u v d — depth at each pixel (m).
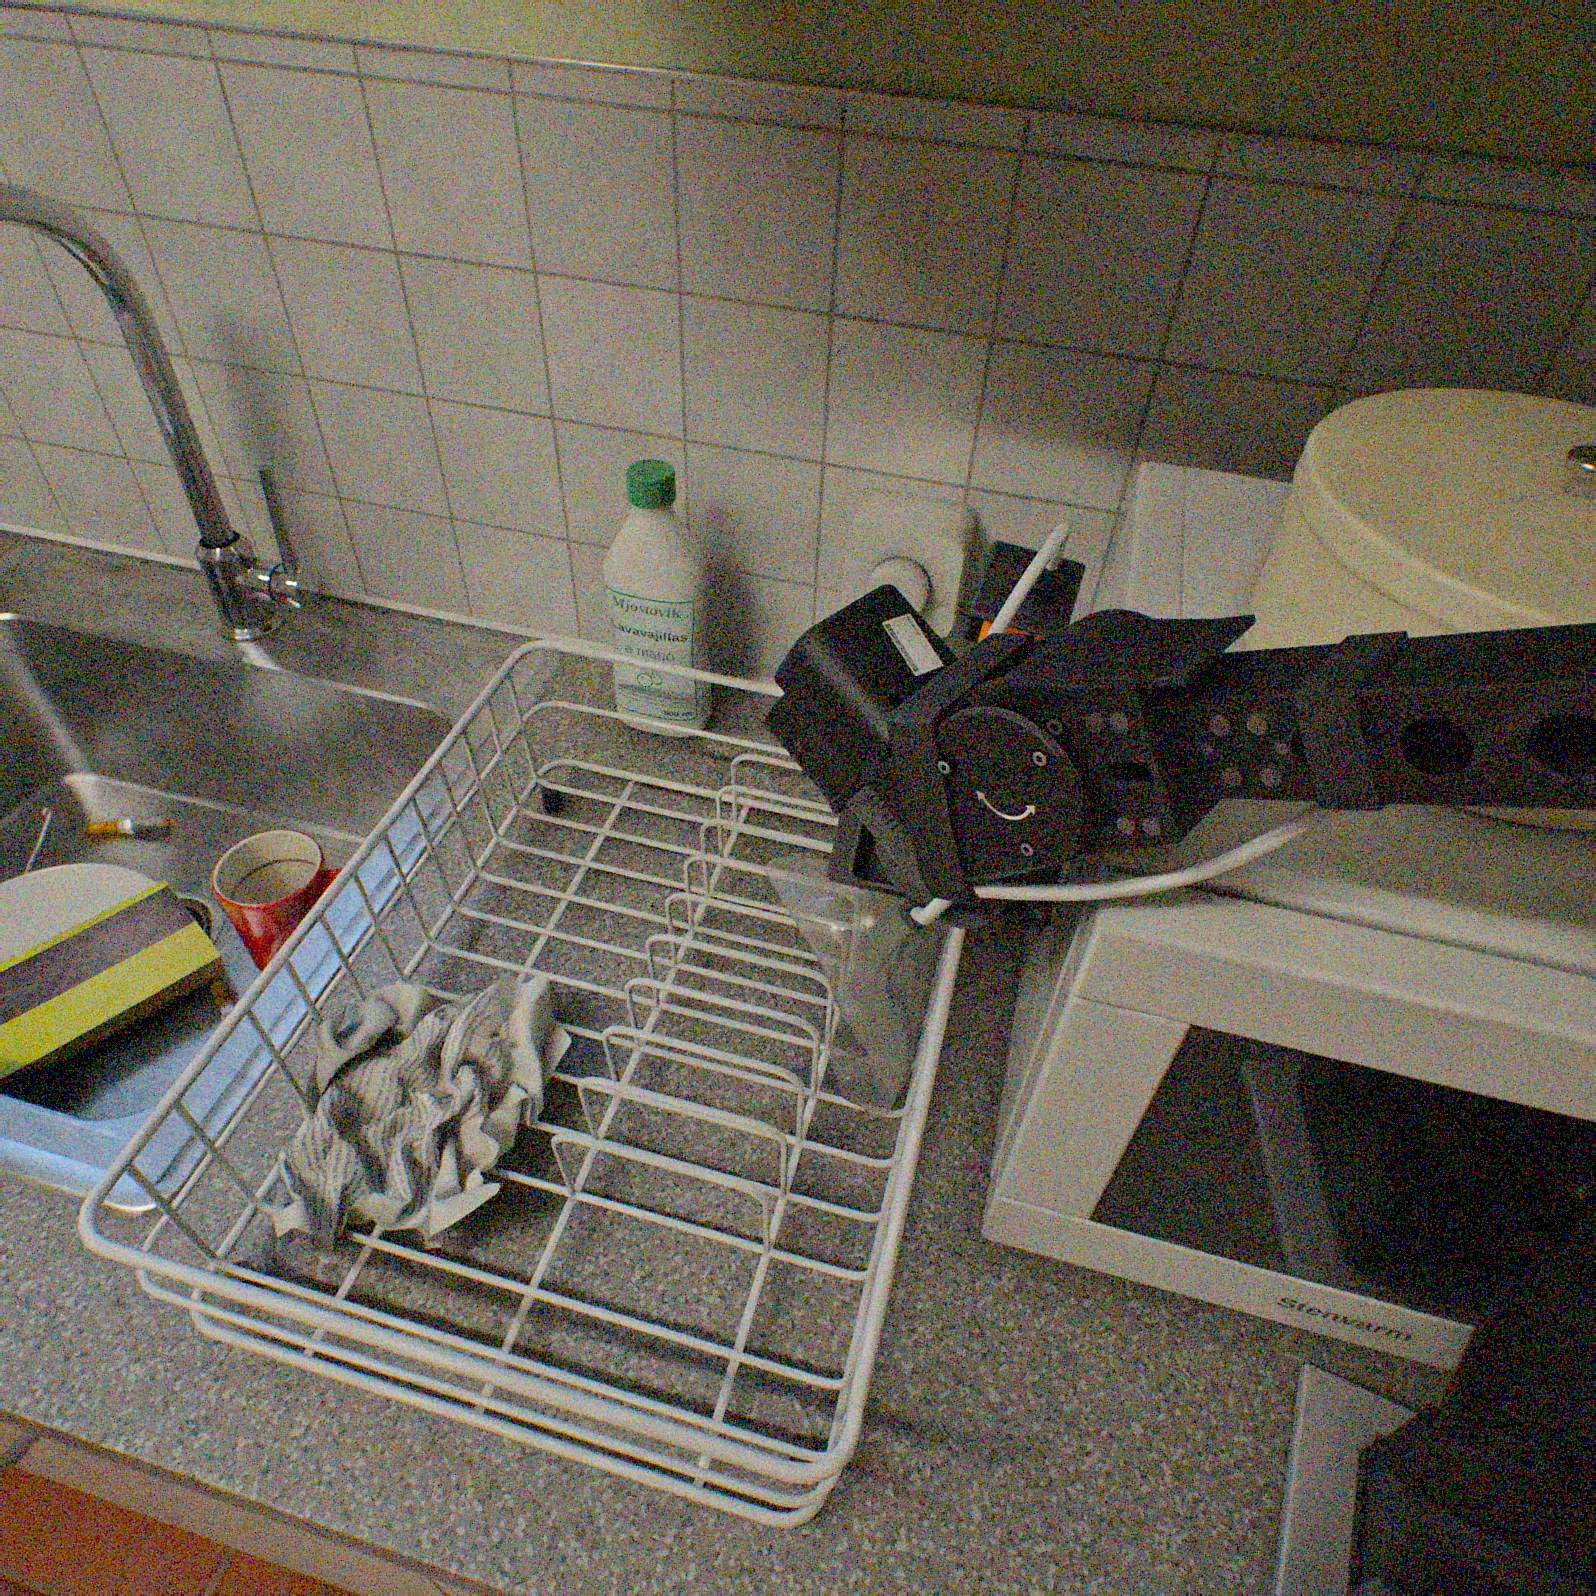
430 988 0.632
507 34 0.620
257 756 0.941
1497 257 0.558
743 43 0.592
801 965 0.682
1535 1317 0.366
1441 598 0.375
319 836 0.974
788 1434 0.493
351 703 0.868
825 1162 0.588
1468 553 0.382
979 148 0.588
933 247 0.628
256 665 0.873
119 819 0.979
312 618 0.921
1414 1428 0.448
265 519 0.913
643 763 0.810
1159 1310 0.539
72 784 1.009
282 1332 0.446
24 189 0.634
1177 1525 0.474
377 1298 0.529
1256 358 0.621
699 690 0.804
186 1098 0.598
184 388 0.842
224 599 0.870
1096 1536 0.469
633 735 0.833
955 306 0.647
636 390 0.740
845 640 0.393
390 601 0.938
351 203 0.704
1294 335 0.608
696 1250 0.551
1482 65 0.516
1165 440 0.667
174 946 0.839
